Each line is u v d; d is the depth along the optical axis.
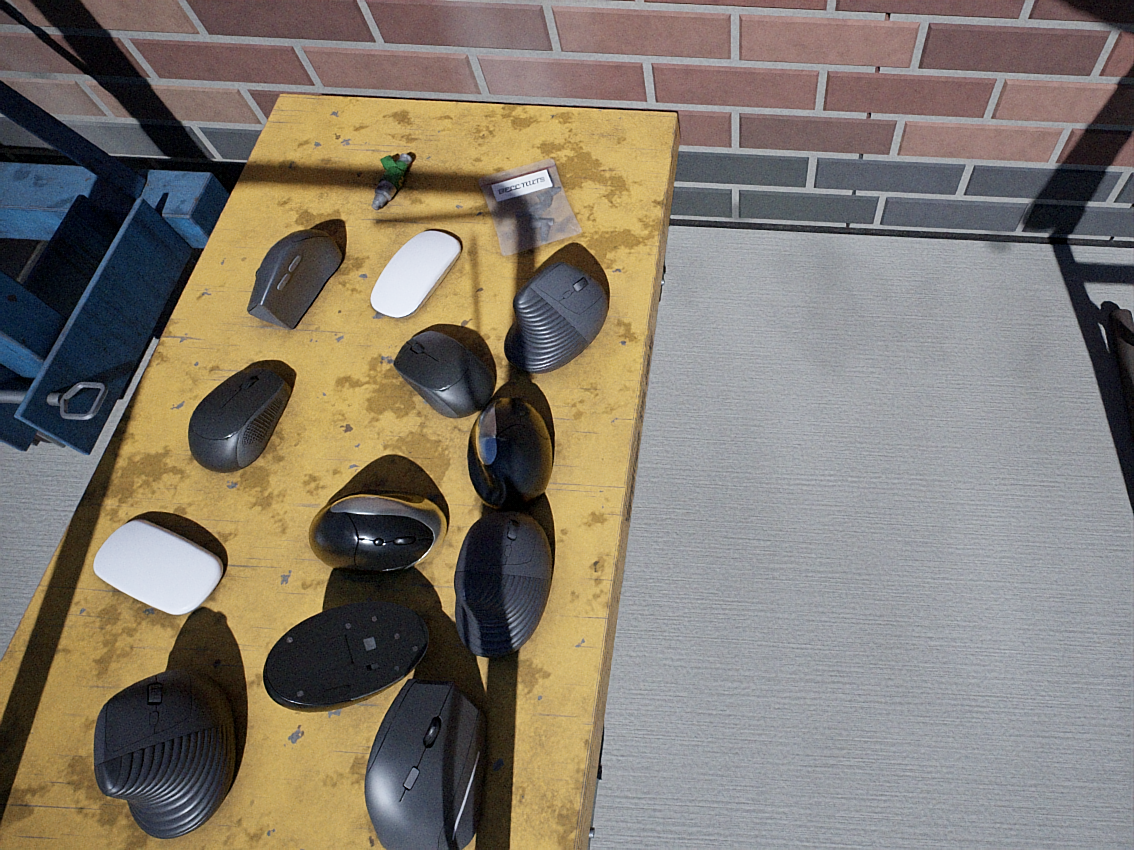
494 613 0.613
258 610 0.659
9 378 0.903
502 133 0.933
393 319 0.803
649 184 0.896
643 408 0.792
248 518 0.698
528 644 0.648
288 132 0.929
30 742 0.608
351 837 0.579
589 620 0.658
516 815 0.587
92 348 0.924
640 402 0.772
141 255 0.990
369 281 0.826
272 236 0.853
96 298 0.926
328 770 0.601
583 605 0.664
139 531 0.674
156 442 0.733
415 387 0.739
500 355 0.783
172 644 0.645
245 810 0.587
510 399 0.722
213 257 0.838
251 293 0.769
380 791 0.538
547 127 0.939
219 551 0.683
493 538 0.620
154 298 1.014
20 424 0.920
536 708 0.624
